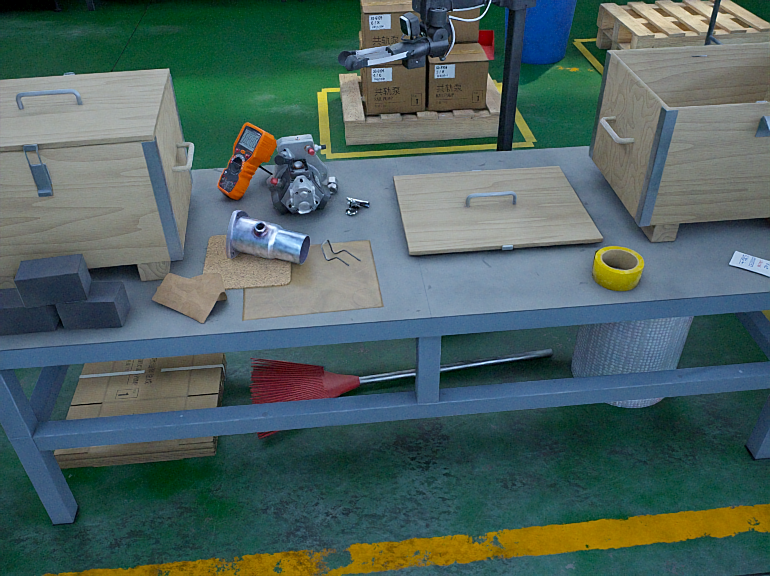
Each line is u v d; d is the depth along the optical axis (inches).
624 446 76.96
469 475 74.24
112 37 186.84
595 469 74.60
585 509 70.77
